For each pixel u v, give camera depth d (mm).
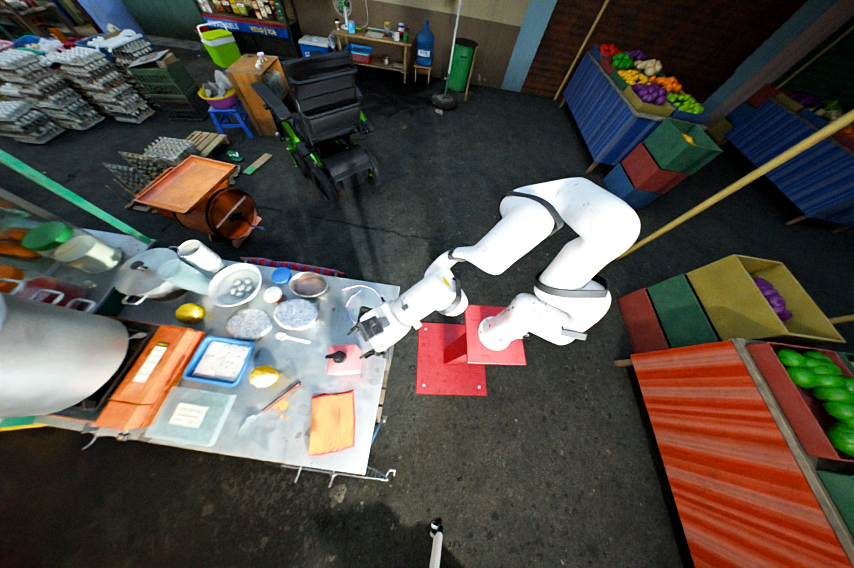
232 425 621
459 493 1179
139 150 2223
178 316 708
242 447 600
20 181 1889
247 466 1145
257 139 2484
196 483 1090
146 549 963
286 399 667
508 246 419
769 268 1274
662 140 2097
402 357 1500
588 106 2869
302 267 930
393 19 3192
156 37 3597
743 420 925
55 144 2155
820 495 720
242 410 641
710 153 1891
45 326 449
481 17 3071
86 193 1896
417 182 2375
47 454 1076
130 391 567
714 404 1025
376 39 3090
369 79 3489
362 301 846
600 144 2565
